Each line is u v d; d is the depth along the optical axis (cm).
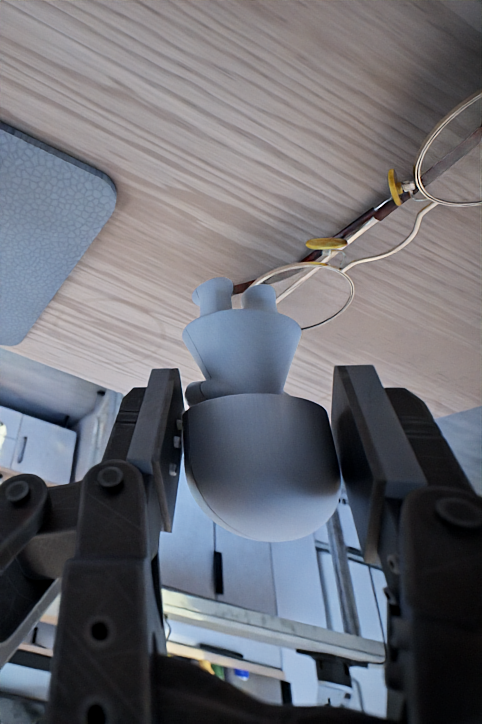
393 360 20.9
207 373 11.6
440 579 5.4
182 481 192.3
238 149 14.0
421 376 21.5
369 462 7.2
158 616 7.0
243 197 15.4
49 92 13.7
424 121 12.3
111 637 5.4
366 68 11.5
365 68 11.5
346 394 8.7
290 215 15.6
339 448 9.7
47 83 13.5
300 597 186.5
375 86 11.8
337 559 164.9
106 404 174.8
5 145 15.1
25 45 12.8
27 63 13.2
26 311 22.9
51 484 197.8
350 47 11.2
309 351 21.6
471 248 15.2
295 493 8.7
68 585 6.1
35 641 192.8
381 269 16.7
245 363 10.9
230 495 9.3
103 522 7.5
